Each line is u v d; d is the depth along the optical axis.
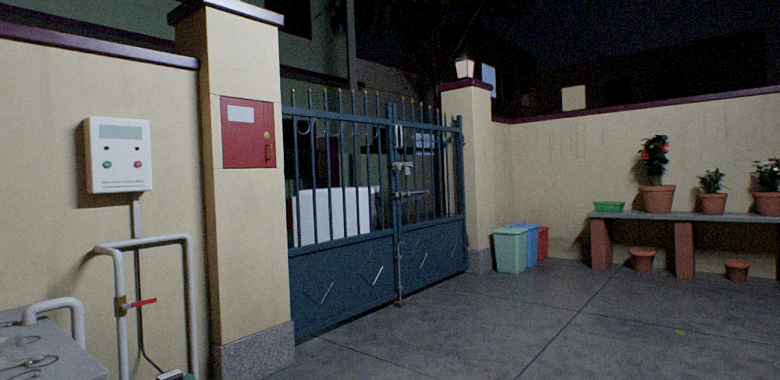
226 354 1.762
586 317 2.486
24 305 1.334
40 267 1.368
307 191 2.917
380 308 2.820
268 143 1.969
